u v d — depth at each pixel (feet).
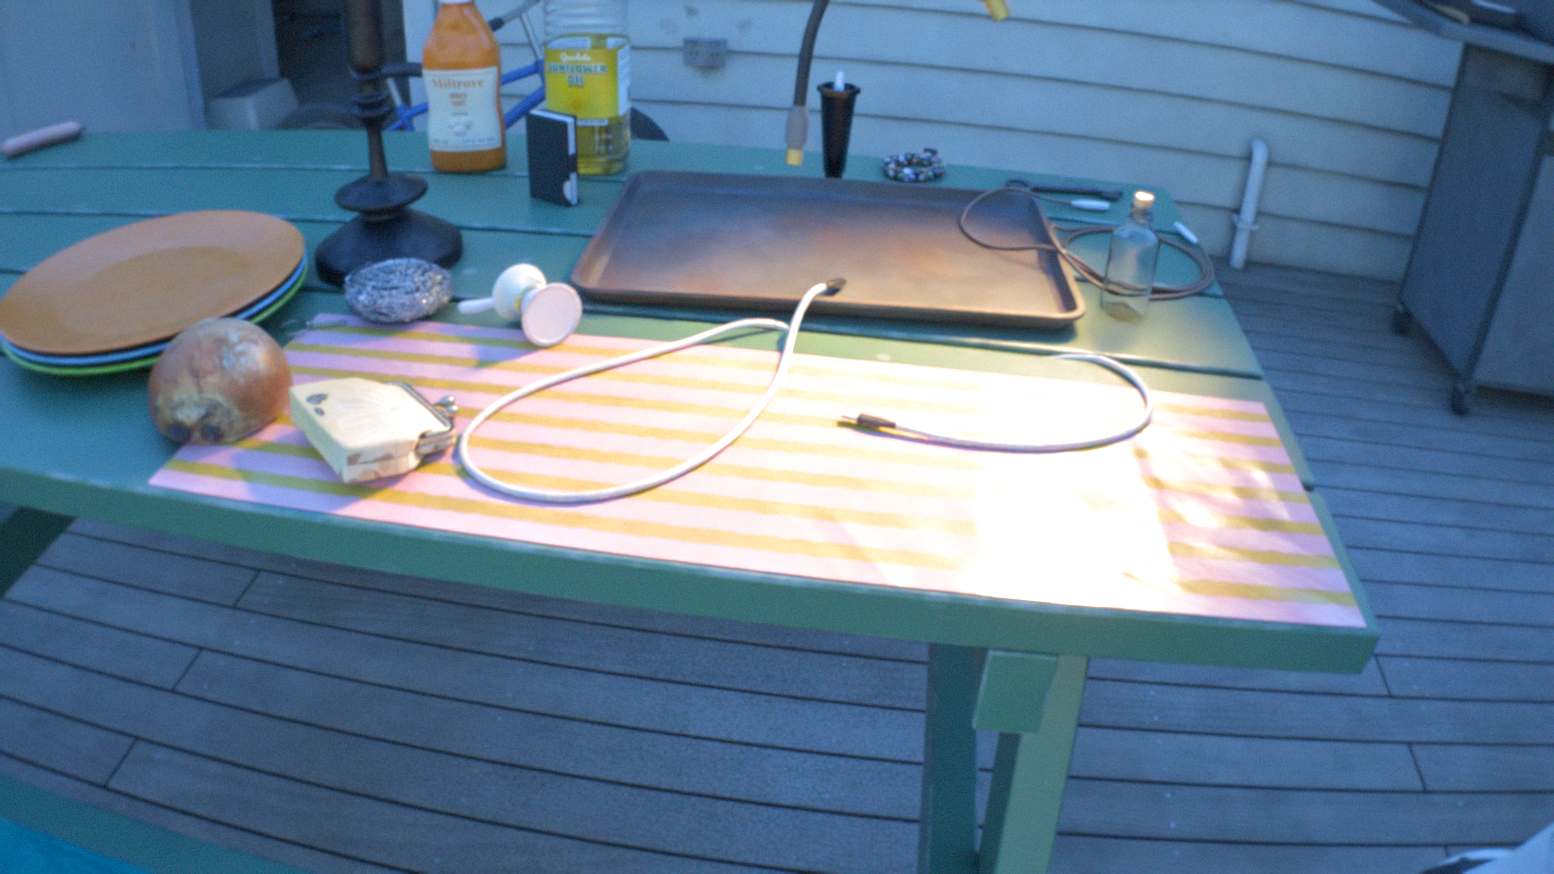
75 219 3.203
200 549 5.354
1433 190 7.653
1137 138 8.993
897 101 9.132
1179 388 2.458
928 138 9.290
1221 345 2.663
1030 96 8.960
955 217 3.308
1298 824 4.125
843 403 2.329
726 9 8.897
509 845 3.970
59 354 2.222
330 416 2.006
